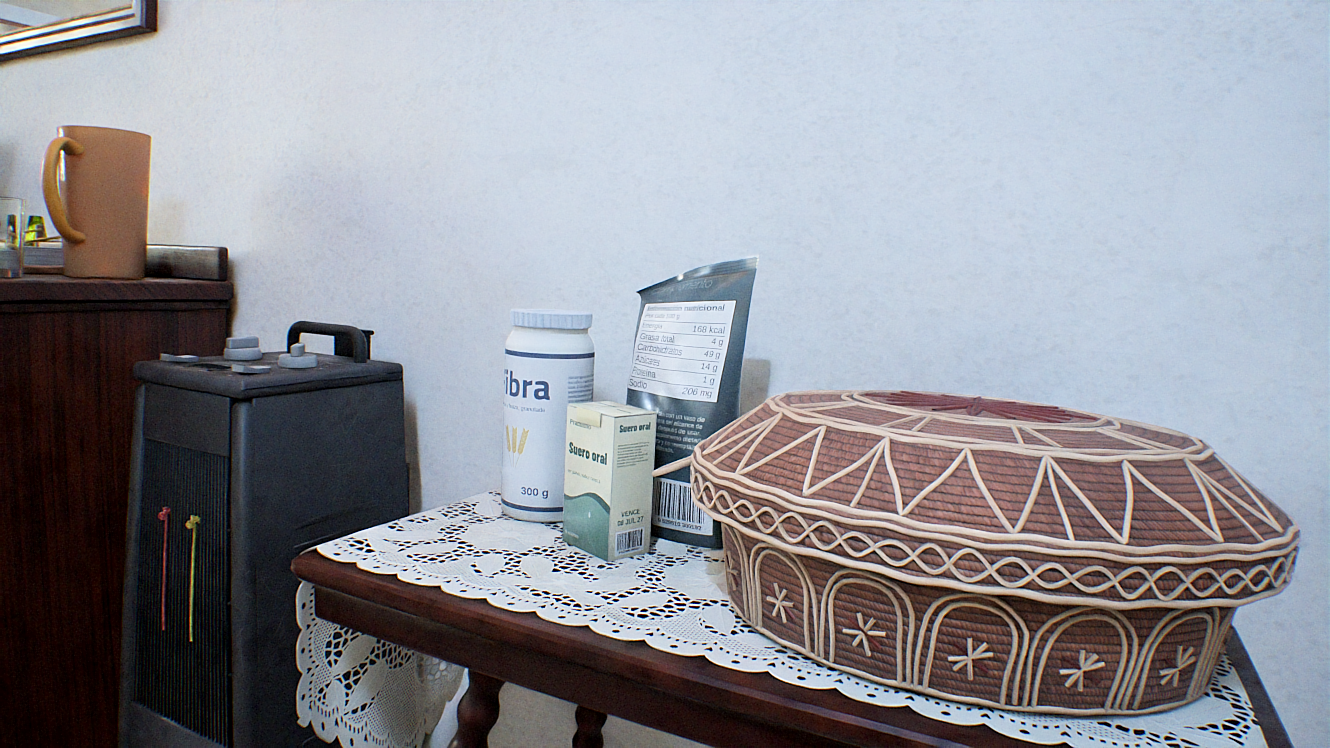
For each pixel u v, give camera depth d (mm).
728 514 536
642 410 705
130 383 1053
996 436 480
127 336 1043
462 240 997
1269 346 647
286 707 840
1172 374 680
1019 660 454
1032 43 707
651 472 704
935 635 466
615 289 909
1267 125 635
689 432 727
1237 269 653
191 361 883
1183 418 679
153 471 856
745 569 561
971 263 745
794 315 822
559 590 618
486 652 584
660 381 748
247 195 1162
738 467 535
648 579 653
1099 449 460
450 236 1004
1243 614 669
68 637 1004
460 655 596
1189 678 467
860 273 790
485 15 956
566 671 555
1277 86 629
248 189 1160
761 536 509
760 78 818
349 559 653
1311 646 648
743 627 572
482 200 979
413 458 1060
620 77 886
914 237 765
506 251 969
